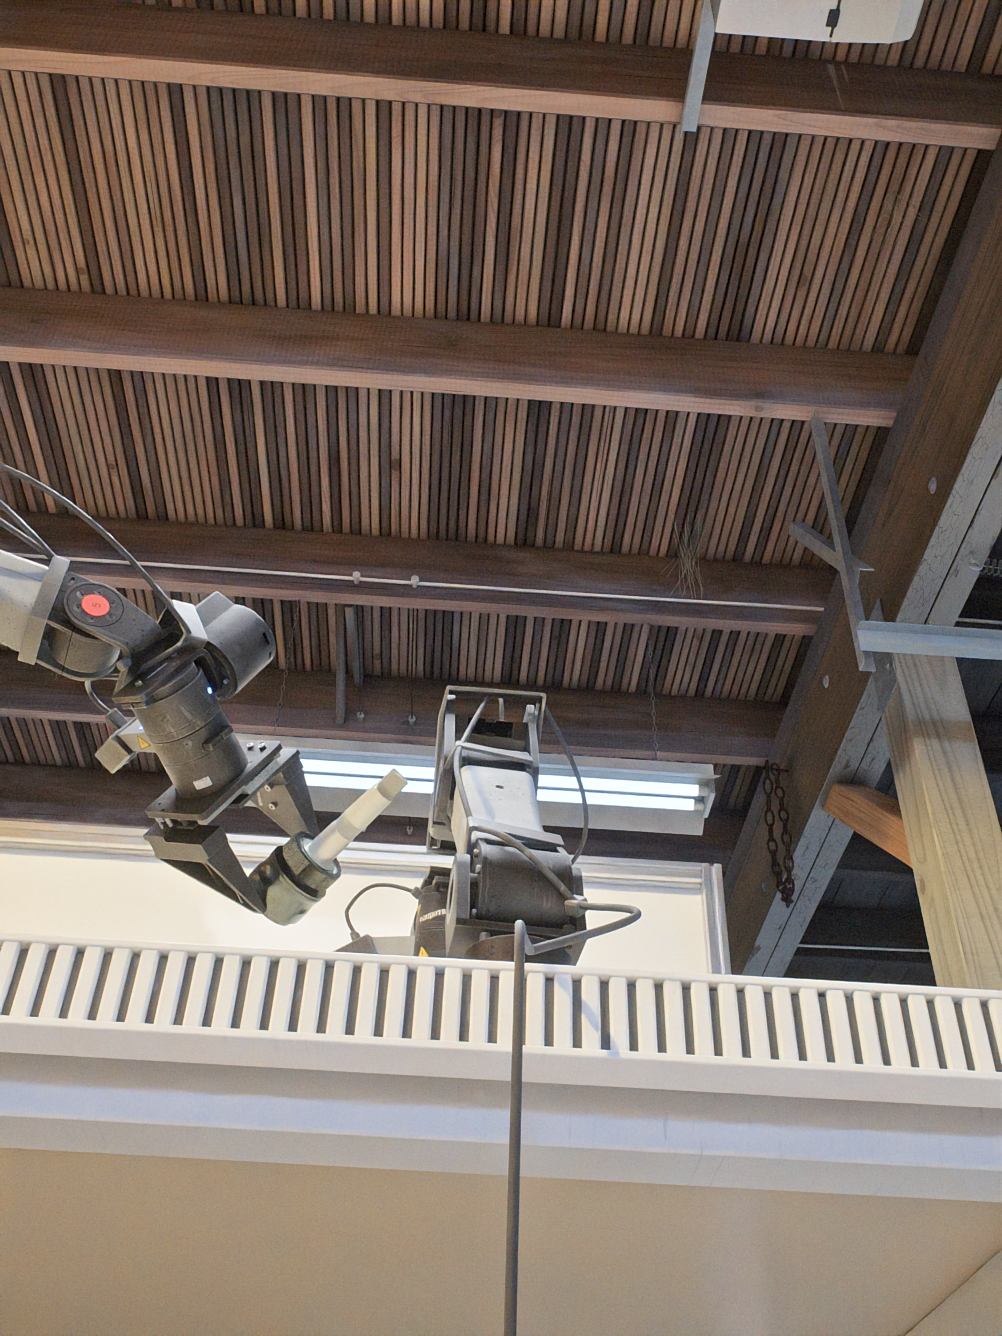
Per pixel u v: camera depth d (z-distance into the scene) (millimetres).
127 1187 758
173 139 2806
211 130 2796
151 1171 736
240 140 2804
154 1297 932
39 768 4548
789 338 3138
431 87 2464
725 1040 570
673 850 4496
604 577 3619
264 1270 873
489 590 3554
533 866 771
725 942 1872
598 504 3562
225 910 1891
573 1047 567
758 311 3084
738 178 2835
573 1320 941
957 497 2619
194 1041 561
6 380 3308
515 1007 532
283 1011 566
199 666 1029
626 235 2943
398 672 4143
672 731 4058
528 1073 574
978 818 2599
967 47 2606
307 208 2918
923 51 2615
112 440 3459
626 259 2992
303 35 2541
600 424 3353
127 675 1017
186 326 3032
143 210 2936
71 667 1021
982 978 2361
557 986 582
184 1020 561
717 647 3996
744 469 3450
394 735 3986
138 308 3066
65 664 1020
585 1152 580
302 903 1064
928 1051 572
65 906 1879
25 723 4395
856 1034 578
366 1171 725
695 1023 574
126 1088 580
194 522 3662
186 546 3590
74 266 3052
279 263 3026
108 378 3293
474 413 3342
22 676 4029
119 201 2921
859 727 3188
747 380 3040
